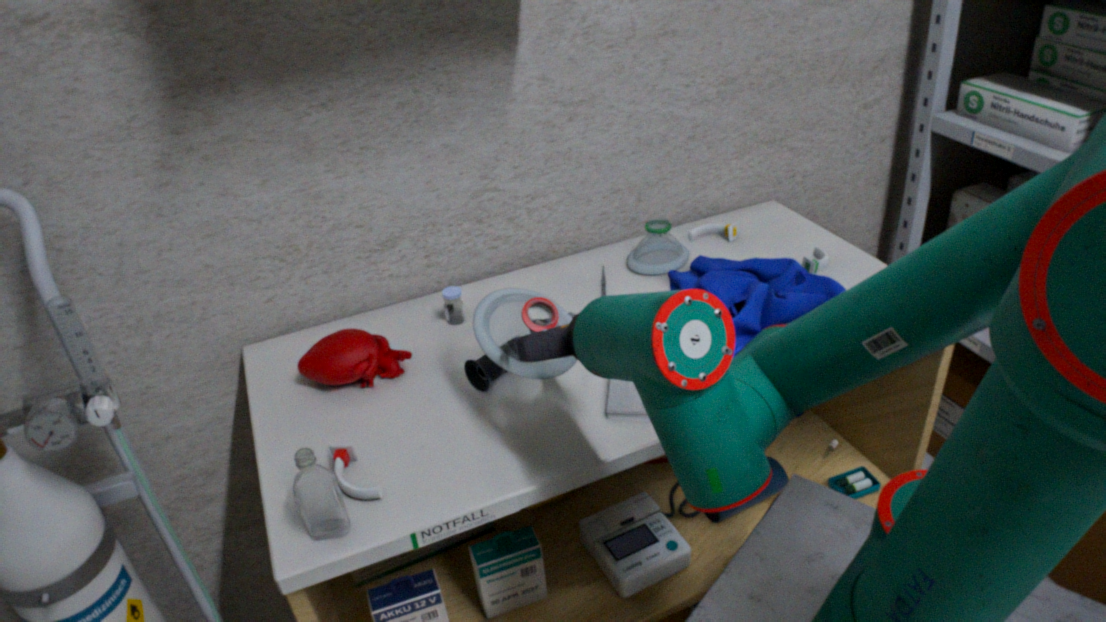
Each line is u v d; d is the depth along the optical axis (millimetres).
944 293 507
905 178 1501
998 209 477
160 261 977
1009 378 351
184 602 1251
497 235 1174
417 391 958
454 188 1107
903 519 465
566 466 824
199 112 913
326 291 1098
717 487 610
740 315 974
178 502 1156
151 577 1199
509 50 1043
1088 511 361
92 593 824
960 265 494
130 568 899
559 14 1048
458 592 1111
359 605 1100
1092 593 1247
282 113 957
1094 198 277
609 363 642
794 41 1233
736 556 866
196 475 1148
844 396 1298
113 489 915
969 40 1400
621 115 1165
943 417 1578
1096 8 1209
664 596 1079
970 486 395
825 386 617
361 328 1095
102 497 914
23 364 958
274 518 784
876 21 1284
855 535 876
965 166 1565
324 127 988
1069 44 1235
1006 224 466
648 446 846
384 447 871
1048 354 316
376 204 1068
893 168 1473
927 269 518
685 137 1233
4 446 761
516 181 1144
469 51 1021
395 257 1119
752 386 644
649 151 1217
